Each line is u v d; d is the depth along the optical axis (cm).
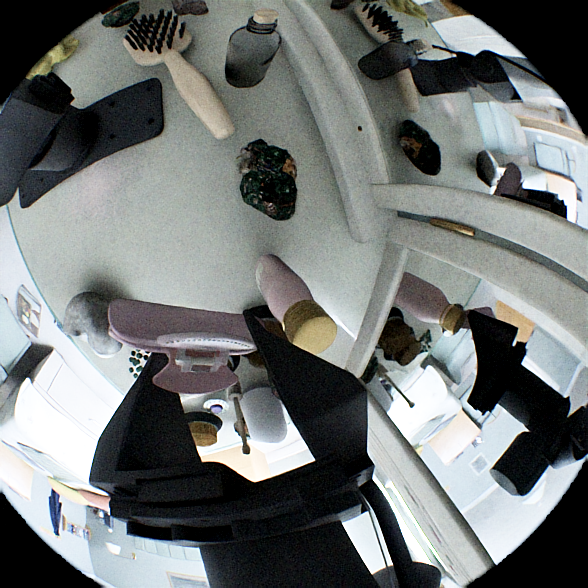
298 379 6.2
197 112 12.4
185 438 8.8
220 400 27.9
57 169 8.6
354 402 5.0
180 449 7.8
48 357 68.5
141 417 6.5
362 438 6.2
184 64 9.1
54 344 78.9
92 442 68.1
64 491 45.7
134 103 10.0
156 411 7.7
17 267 51.9
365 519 100.9
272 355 7.5
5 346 41.9
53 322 74.6
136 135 11.8
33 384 48.1
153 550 73.2
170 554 74.7
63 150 7.1
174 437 8.0
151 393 8.1
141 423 6.3
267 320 23.3
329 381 5.7
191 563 70.8
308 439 5.2
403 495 30.0
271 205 15.8
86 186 12.6
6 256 44.4
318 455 5.8
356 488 8.1
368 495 5.5
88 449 61.8
